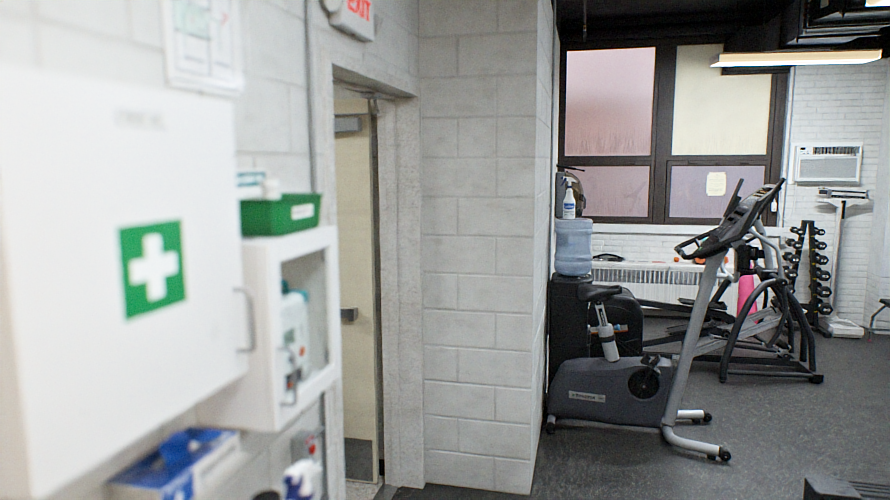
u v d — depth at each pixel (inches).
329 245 60.17
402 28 107.16
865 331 244.40
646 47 261.57
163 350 38.87
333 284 61.36
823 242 235.38
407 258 121.83
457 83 116.92
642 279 271.09
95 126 32.99
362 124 119.12
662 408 148.91
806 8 153.64
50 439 30.73
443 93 117.85
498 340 122.35
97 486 41.78
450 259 122.36
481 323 122.71
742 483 129.89
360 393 127.74
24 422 29.32
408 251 121.56
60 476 31.39
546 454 143.25
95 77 40.61
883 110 239.40
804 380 190.42
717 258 141.14
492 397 124.44
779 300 205.66
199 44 51.08
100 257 33.58
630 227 268.26
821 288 237.04
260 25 60.84
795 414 164.99
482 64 115.27
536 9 111.48
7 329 28.73
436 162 120.18
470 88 116.45
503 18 113.14
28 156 29.07
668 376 147.40
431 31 116.70
